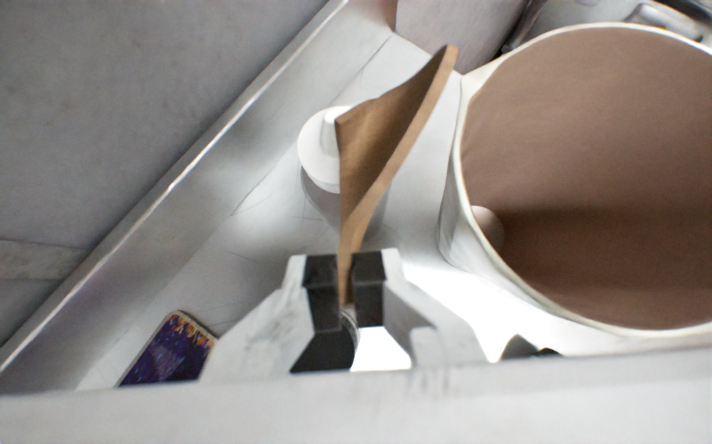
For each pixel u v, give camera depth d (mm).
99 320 270
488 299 301
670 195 162
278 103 275
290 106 293
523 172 242
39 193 179
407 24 420
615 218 191
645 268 157
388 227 321
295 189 336
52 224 198
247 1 207
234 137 257
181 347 307
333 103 353
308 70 280
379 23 326
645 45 140
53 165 176
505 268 119
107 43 159
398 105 122
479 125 178
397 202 326
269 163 329
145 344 309
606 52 147
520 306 298
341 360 190
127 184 224
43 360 246
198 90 221
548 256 230
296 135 337
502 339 293
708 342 282
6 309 211
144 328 317
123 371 309
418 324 70
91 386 309
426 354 58
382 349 298
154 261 279
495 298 301
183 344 307
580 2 1091
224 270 323
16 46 133
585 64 154
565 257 214
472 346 59
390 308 80
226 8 198
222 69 226
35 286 217
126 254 244
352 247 94
